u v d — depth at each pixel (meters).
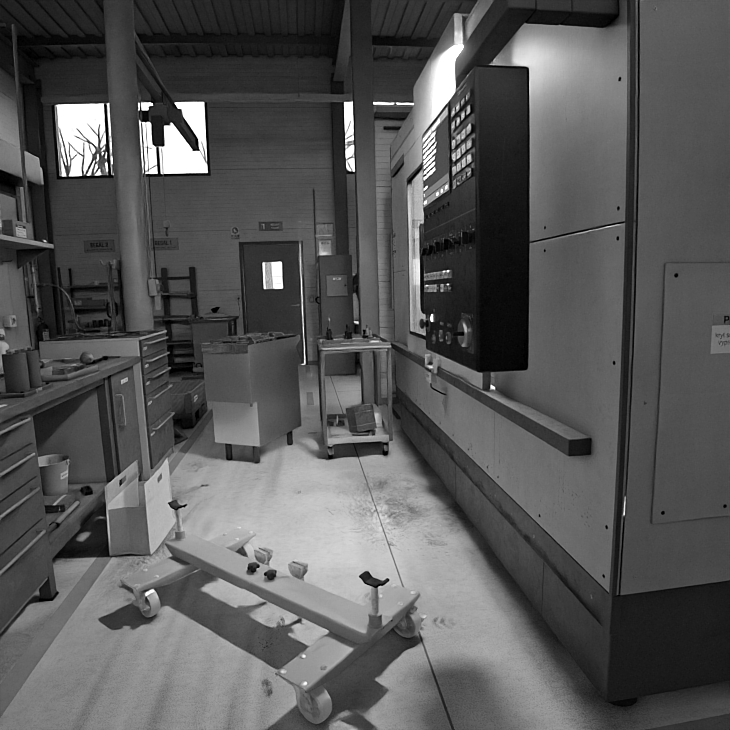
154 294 4.474
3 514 1.785
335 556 2.543
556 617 1.813
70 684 1.695
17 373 2.082
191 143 7.046
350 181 9.076
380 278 5.780
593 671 1.570
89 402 2.951
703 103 1.250
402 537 2.722
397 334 4.542
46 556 2.141
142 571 2.139
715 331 1.329
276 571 1.984
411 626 1.896
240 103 8.690
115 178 4.280
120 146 4.221
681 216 1.282
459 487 2.964
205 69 8.548
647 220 1.273
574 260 1.538
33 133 8.178
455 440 2.895
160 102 5.484
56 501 2.627
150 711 1.582
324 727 1.515
